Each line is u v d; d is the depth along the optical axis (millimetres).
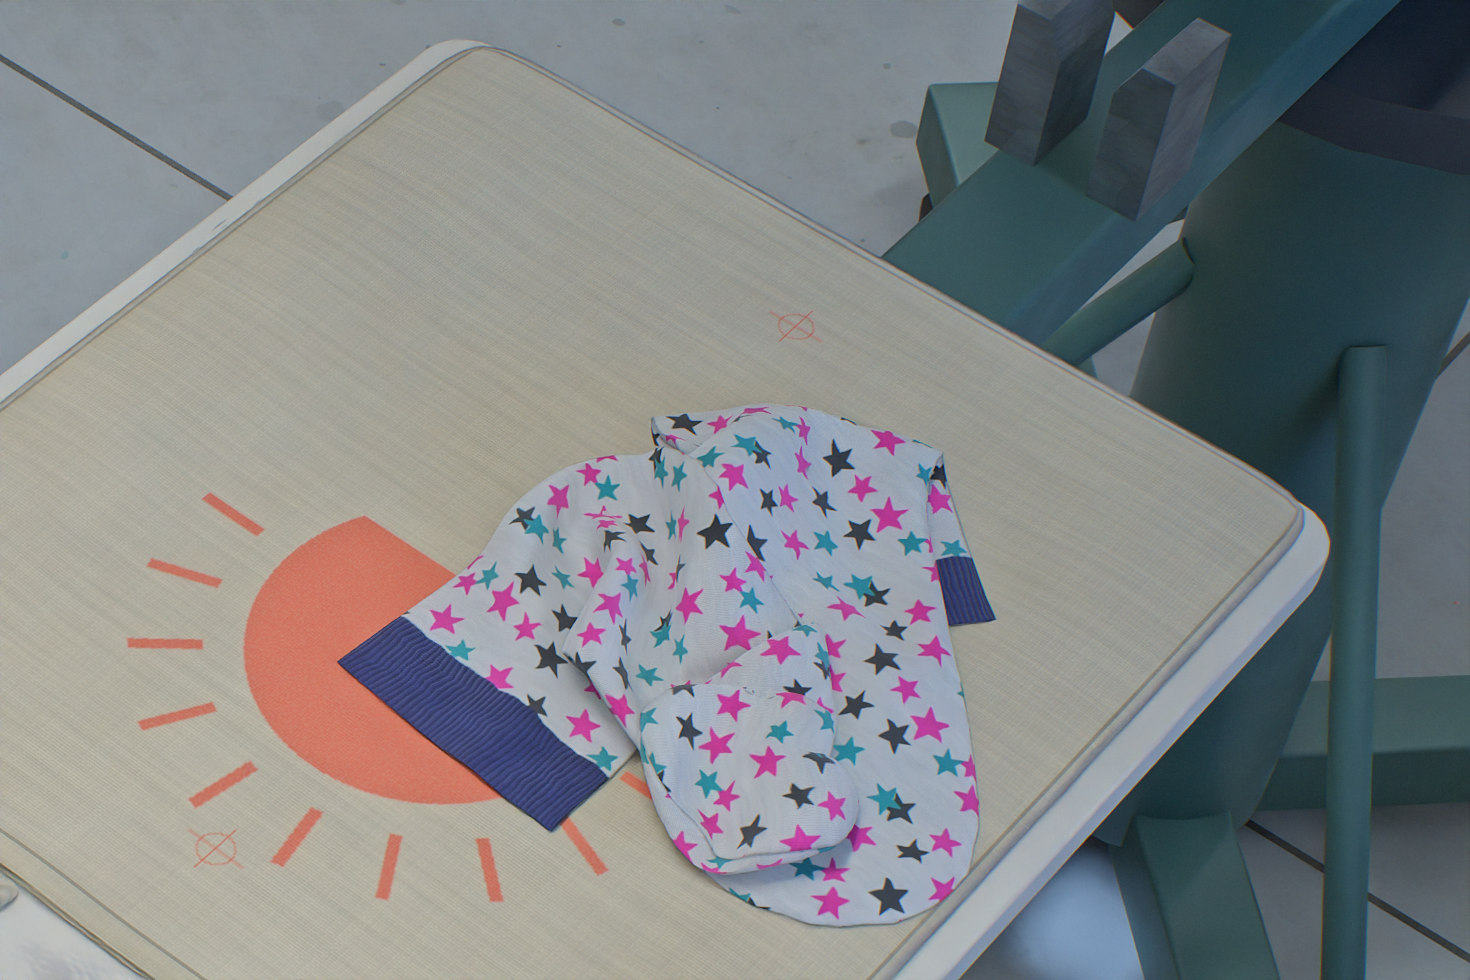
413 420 1192
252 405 1194
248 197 1266
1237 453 1799
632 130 1287
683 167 1275
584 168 1272
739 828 1063
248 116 2568
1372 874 2134
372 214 1252
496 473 1177
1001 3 2657
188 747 1100
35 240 2482
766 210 1261
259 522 1161
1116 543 1154
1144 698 1117
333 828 1080
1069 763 1098
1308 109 1484
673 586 1136
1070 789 1096
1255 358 1748
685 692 1080
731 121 2569
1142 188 1335
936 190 2444
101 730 1104
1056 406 1197
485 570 1141
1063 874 2132
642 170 1272
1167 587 1143
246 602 1139
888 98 2587
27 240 2482
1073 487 1171
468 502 1168
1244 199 1695
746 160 2542
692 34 2631
